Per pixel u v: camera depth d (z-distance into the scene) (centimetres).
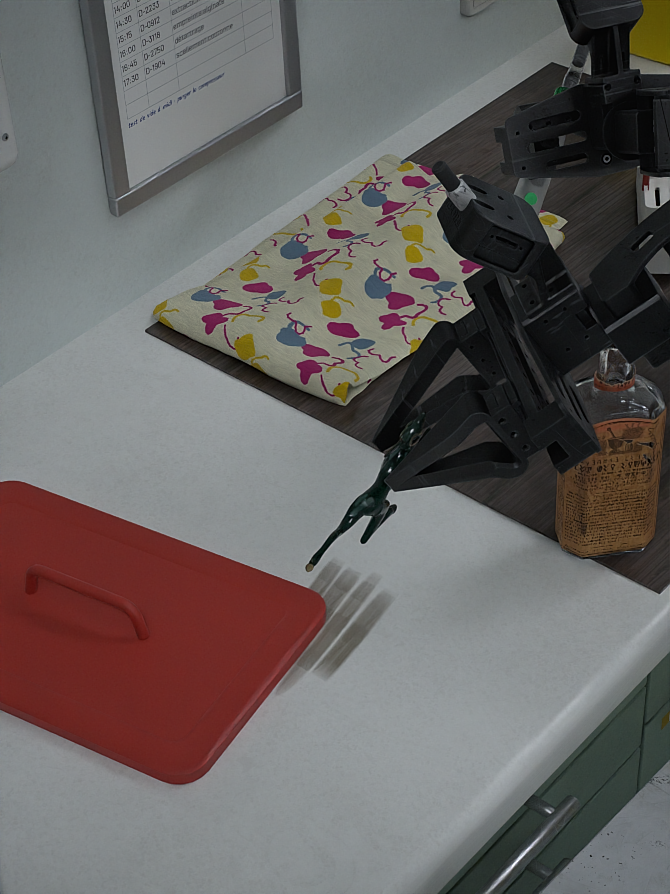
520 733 118.7
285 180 169.7
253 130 161.4
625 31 121.0
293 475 140.2
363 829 113.2
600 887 112.1
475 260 90.5
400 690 122.2
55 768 118.3
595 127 123.8
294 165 169.8
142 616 124.9
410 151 177.5
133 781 117.1
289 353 148.3
